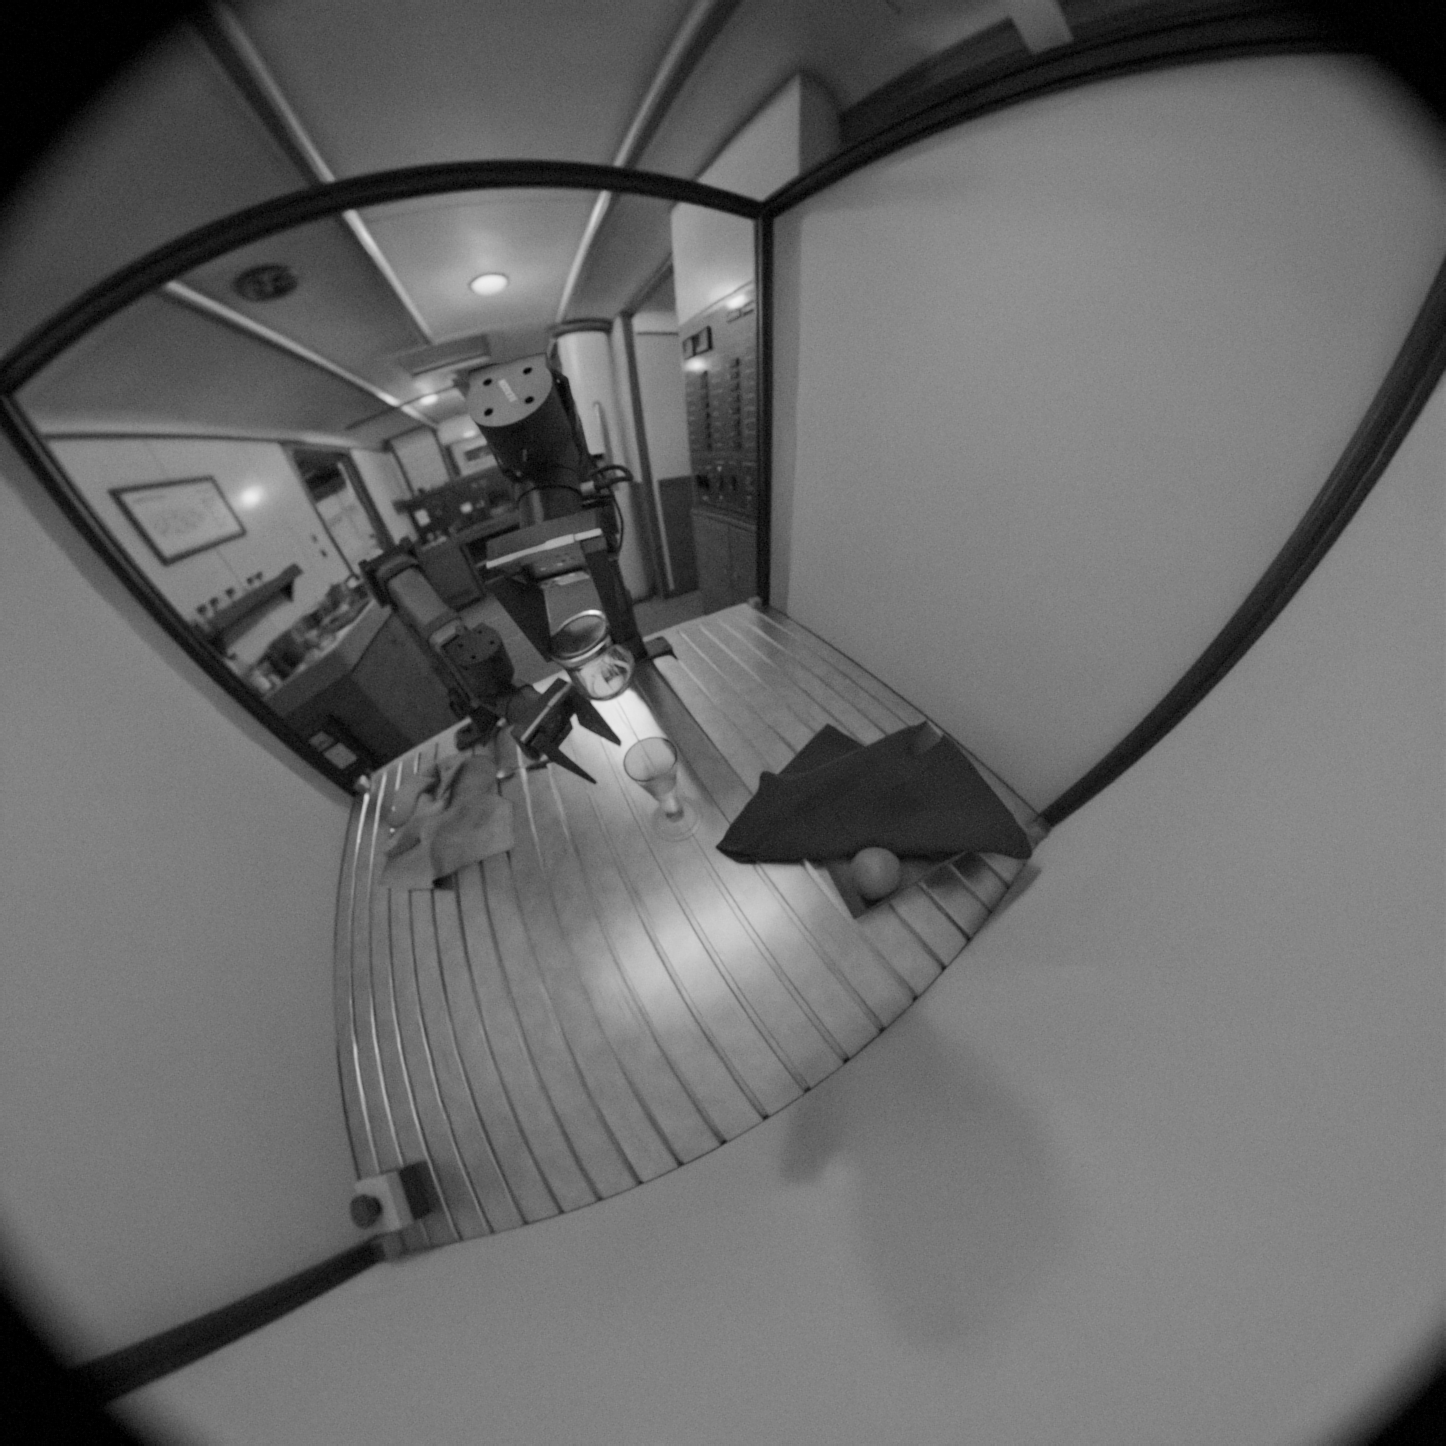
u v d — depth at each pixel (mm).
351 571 1162
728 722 636
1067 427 195
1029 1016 144
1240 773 97
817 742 581
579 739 597
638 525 2237
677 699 681
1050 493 258
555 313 760
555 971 338
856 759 459
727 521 1024
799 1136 178
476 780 529
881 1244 52
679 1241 89
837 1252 56
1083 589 284
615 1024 304
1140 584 220
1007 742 486
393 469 1731
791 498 636
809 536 658
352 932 313
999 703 472
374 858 411
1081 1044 90
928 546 449
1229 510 104
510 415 119
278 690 471
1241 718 115
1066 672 351
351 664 644
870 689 680
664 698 666
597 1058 274
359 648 694
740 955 366
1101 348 112
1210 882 83
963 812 393
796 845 422
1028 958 207
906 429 356
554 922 381
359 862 393
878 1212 71
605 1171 184
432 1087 203
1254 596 109
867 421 394
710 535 1168
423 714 1059
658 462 1724
